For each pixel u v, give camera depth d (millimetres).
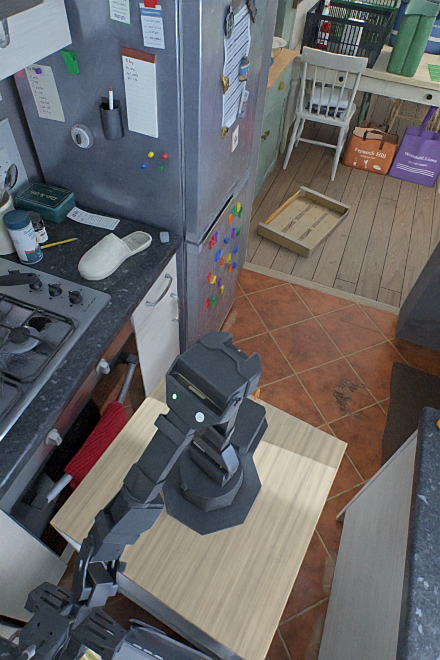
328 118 3058
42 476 1075
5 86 1296
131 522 590
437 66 2994
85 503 860
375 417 2049
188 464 839
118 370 1323
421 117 4181
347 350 2299
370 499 1339
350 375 2197
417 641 751
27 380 1037
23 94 1274
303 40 2940
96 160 1353
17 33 915
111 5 993
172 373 576
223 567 800
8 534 1011
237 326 2364
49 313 1175
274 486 902
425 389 2159
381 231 2982
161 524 842
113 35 1049
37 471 1061
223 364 556
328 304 2509
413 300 2233
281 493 893
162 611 1387
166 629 1479
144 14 981
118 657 765
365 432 1996
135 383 1507
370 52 3093
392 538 1036
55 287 1195
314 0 3197
